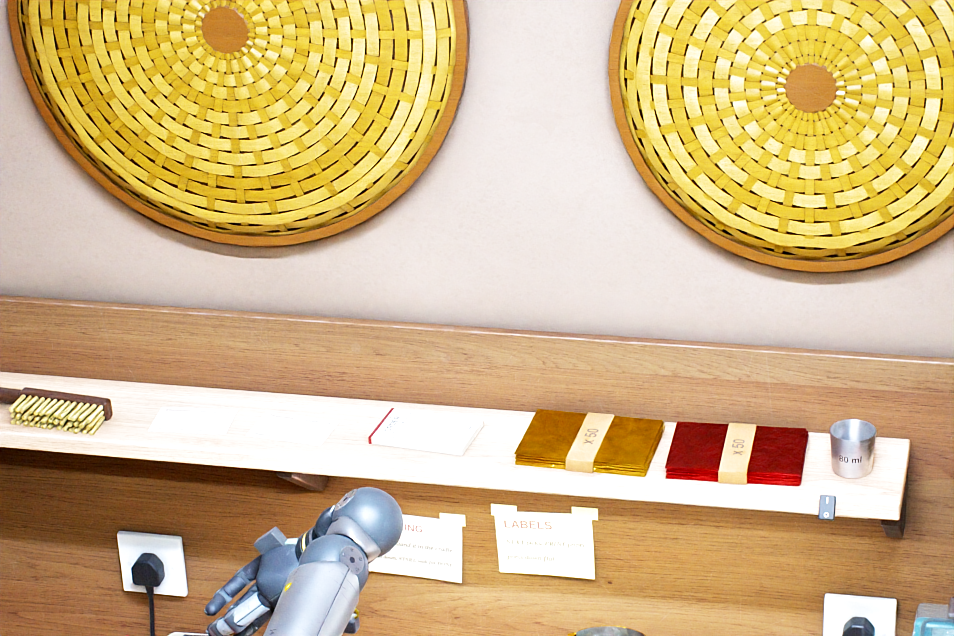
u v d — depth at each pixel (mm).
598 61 2704
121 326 2974
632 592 2965
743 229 2709
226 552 3082
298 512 3030
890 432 2790
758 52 2607
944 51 2558
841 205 2664
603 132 2740
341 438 2848
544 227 2808
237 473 3026
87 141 2854
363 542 2576
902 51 2569
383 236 2862
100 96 2819
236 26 2738
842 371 2771
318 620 2481
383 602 3058
